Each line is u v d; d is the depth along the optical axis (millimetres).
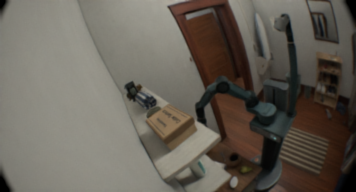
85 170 70
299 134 1327
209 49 3151
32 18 51
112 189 84
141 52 1300
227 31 3144
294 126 1512
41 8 72
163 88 1491
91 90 236
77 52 249
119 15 1102
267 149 999
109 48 1143
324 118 1093
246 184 686
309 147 1021
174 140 392
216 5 1590
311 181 596
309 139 1114
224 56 3338
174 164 345
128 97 981
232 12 1727
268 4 1673
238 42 1927
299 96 1896
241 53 2010
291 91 554
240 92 763
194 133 426
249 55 2106
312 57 1390
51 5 112
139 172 195
